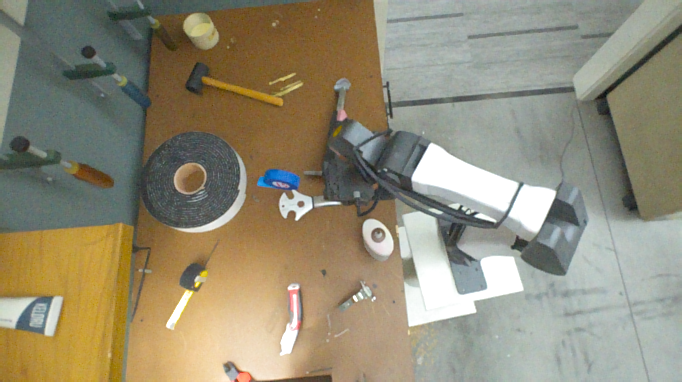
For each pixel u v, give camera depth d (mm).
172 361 889
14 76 693
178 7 1168
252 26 1128
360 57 1080
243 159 1016
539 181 1842
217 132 1041
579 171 1846
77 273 509
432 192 559
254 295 921
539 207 483
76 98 846
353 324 892
